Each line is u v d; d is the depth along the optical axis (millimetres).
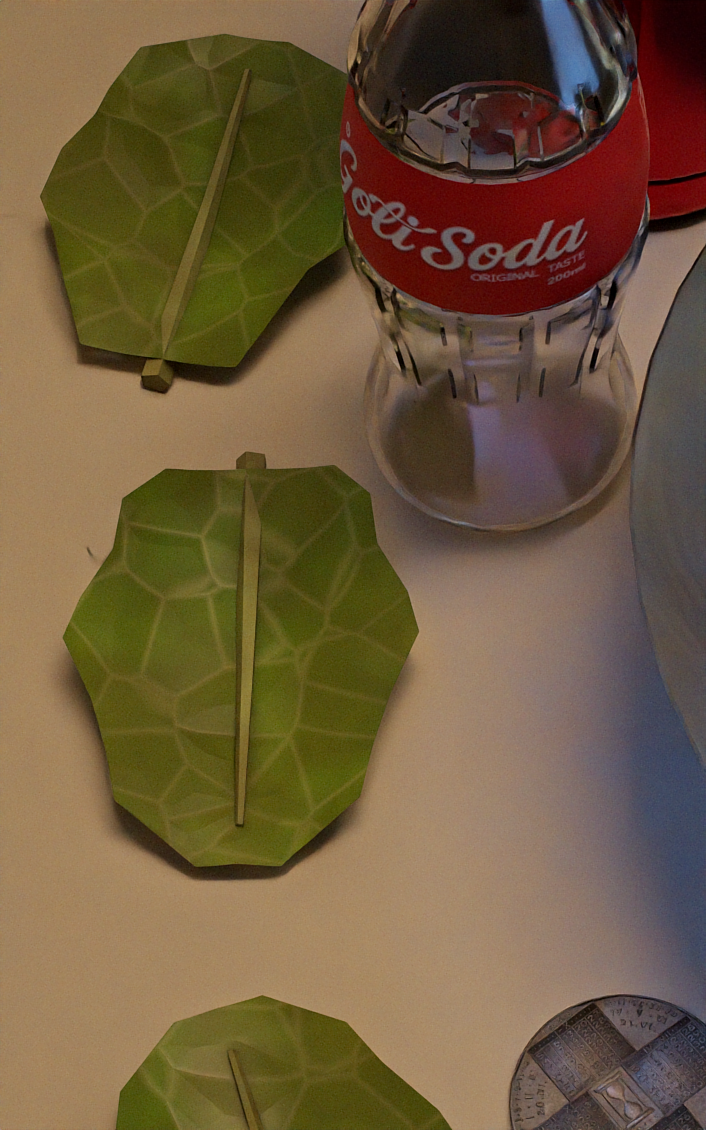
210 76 569
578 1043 466
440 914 482
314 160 552
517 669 504
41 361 544
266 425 533
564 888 482
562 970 475
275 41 571
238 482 521
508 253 433
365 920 482
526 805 491
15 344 547
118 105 563
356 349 540
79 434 535
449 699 502
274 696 502
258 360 540
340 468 527
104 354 544
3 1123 469
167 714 499
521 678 503
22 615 517
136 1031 476
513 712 500
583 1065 464
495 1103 465
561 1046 466
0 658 513
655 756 493
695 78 506
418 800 493
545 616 509
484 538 517
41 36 584
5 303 552
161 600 510
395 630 496
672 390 454
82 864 491
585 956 476
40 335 547
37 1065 474
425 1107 454
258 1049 467
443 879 485
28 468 532
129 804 485
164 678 502
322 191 546
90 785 499
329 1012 475
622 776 492
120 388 540
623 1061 464
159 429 534
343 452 529
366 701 493
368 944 480
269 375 539
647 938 477
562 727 497
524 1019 471
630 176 435
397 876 486
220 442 532
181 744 497
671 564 444
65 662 511
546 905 481
